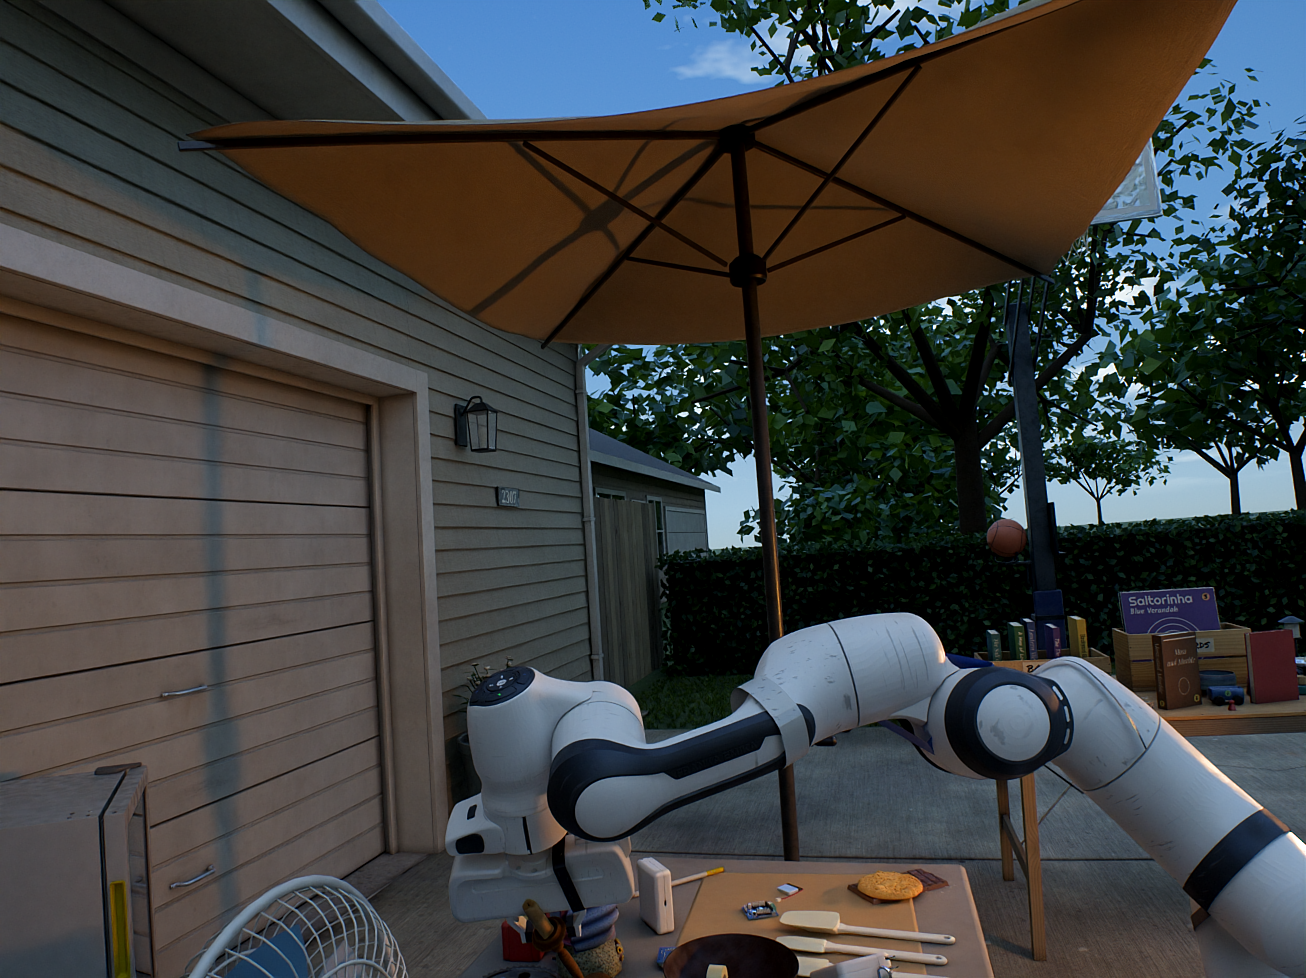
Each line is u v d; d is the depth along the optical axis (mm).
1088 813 3733
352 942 2945
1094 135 1702
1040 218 2214
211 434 3049
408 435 4011
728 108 1746
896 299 2952
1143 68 1477
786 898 1398
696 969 1136
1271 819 766
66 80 2286
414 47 3100
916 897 1361
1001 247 2764
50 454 2405
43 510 2368
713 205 2577
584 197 2318
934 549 8082
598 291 3070
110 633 2553
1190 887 780
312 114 3165
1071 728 791
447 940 2931
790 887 1430
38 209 2174
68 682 2394
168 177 2643
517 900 901
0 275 2085
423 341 4190
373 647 3936
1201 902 773
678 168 2388
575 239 2495
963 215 2542
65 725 2369
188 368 2964
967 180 2140
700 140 2293
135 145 2505
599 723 811
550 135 1999
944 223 2659
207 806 2863
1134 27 1408
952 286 2938
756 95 1434
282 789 3239
